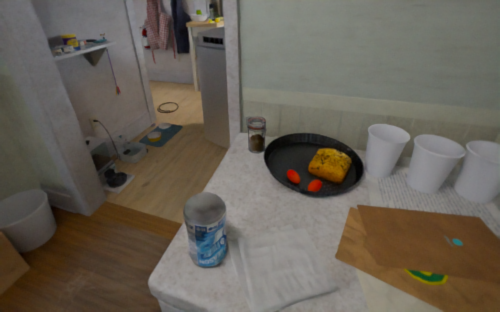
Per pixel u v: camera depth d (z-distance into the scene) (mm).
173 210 1612
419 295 373
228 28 724
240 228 492
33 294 1196
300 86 754
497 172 477
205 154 2144
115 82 2104
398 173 612
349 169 621
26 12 1109
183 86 3646
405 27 598
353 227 480
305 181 601
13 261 1239
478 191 512
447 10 559
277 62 743
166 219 1549
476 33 562
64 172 1432
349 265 419
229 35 733
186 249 456
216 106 2002
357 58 665
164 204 1660
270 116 833
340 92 722
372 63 658
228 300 379
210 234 389
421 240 450
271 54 738
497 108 614
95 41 1725
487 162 480
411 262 415
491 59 575
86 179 1525
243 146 745
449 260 417
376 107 705
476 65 588
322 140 737
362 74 679
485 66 584
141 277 1240
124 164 2059
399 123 704
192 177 1889
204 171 1946
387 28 611
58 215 1609
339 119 758
